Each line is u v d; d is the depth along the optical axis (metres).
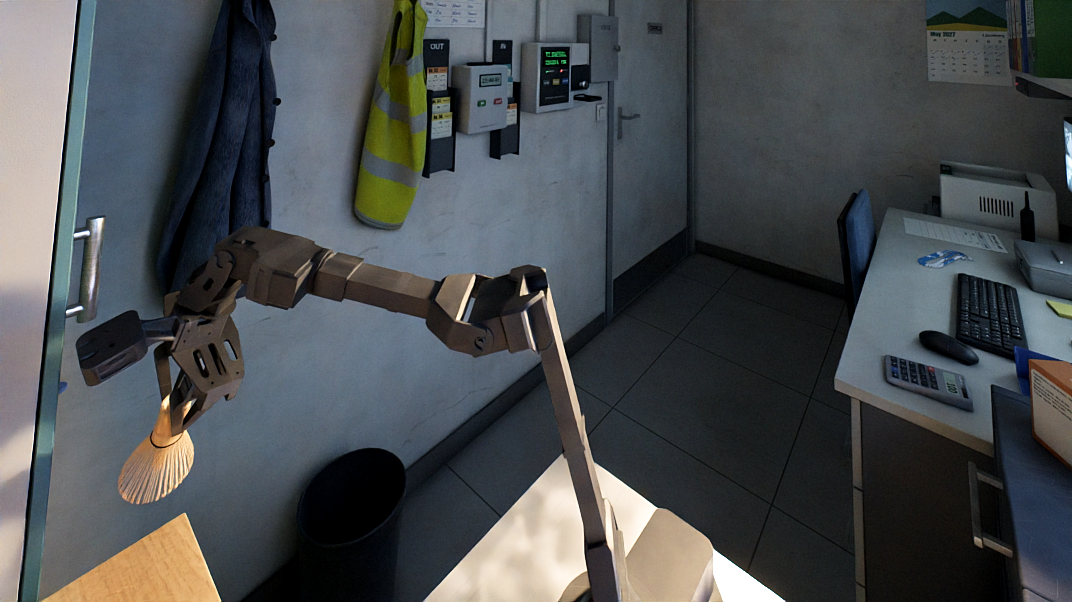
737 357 2.209
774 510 1.492
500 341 0.481
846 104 2.798
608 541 0.484
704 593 0.578
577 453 0.492
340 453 1.360
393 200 1.391
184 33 1.112
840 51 2.837
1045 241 1.811
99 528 0.974
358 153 1.433
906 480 0.962
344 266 0.531
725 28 3.289
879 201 2.663
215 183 1.001
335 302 1.364
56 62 0.516
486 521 1.439
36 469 0.497
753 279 2.935
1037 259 1.473
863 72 2.756
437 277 1.639
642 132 2.803
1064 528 0.614
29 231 0.497
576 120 2.294
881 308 1.329
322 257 0.528
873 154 2.696
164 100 1.079
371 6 1.482
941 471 0.930
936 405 0.975
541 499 0.721
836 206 2.792
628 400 1.932
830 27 2.880
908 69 2.623
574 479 0.491
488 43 1.842
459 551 1.354
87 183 0.978
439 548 1.361
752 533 1.421
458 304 0.505
